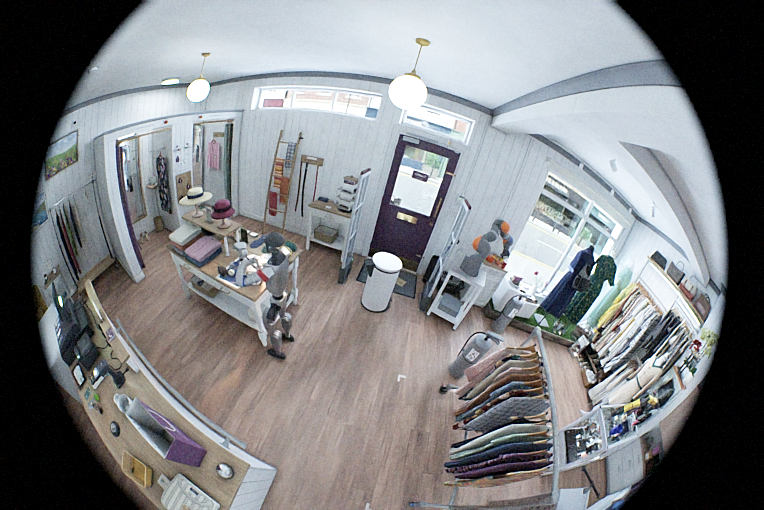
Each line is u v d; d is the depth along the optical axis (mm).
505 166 2535
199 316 1889
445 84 1848
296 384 1713
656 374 651
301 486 928
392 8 599
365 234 3556
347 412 1616
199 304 2012
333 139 2876
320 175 3202
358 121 2678
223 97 2672
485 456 834
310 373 1853
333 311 2596
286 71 2302
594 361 2217
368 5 591
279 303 1555
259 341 1957
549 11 209
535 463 553
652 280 1483
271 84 2508
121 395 347
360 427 1517
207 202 3917
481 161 2597
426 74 1695
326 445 1304
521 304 2569
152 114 1664
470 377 1564
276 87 2662
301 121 2799
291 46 1267
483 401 1309
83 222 943
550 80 734
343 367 2007
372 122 2653
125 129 899
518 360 1260
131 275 1674
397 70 1800
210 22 470
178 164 2031
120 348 482
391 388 1921
